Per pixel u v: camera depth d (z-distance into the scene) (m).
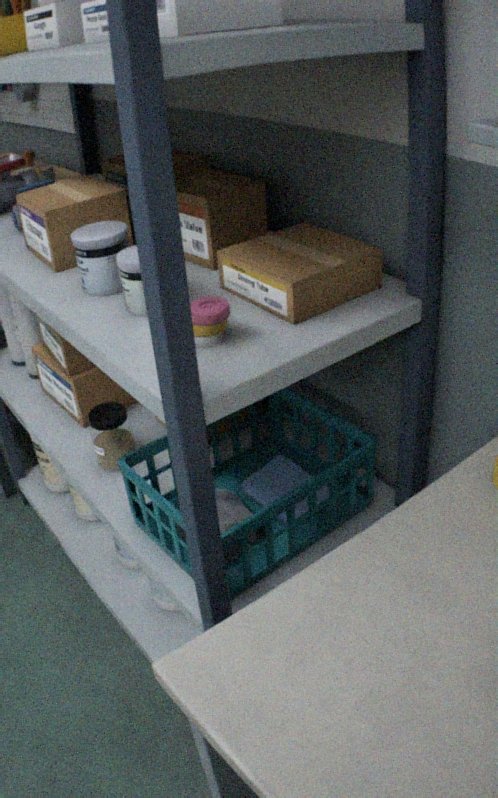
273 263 0.924
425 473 1.142
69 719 1.367
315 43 0.655
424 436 1.078
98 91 1.575
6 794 1.186
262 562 1.076
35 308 1.064
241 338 0.876
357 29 0.679
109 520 1.193
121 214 1.150
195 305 0.857
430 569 0.745
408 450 1.086
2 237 1.335
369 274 0.949
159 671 0.656
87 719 1.368
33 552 1.827
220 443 1.362
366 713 0.596
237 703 0.618
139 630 1.463
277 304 0.909
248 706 0.615
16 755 1.278
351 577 0.747
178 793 1.207
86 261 0.997
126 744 1.312
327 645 0.670
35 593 1.697
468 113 0.793
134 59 0.544
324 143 1.031
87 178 1.233
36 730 1.339
